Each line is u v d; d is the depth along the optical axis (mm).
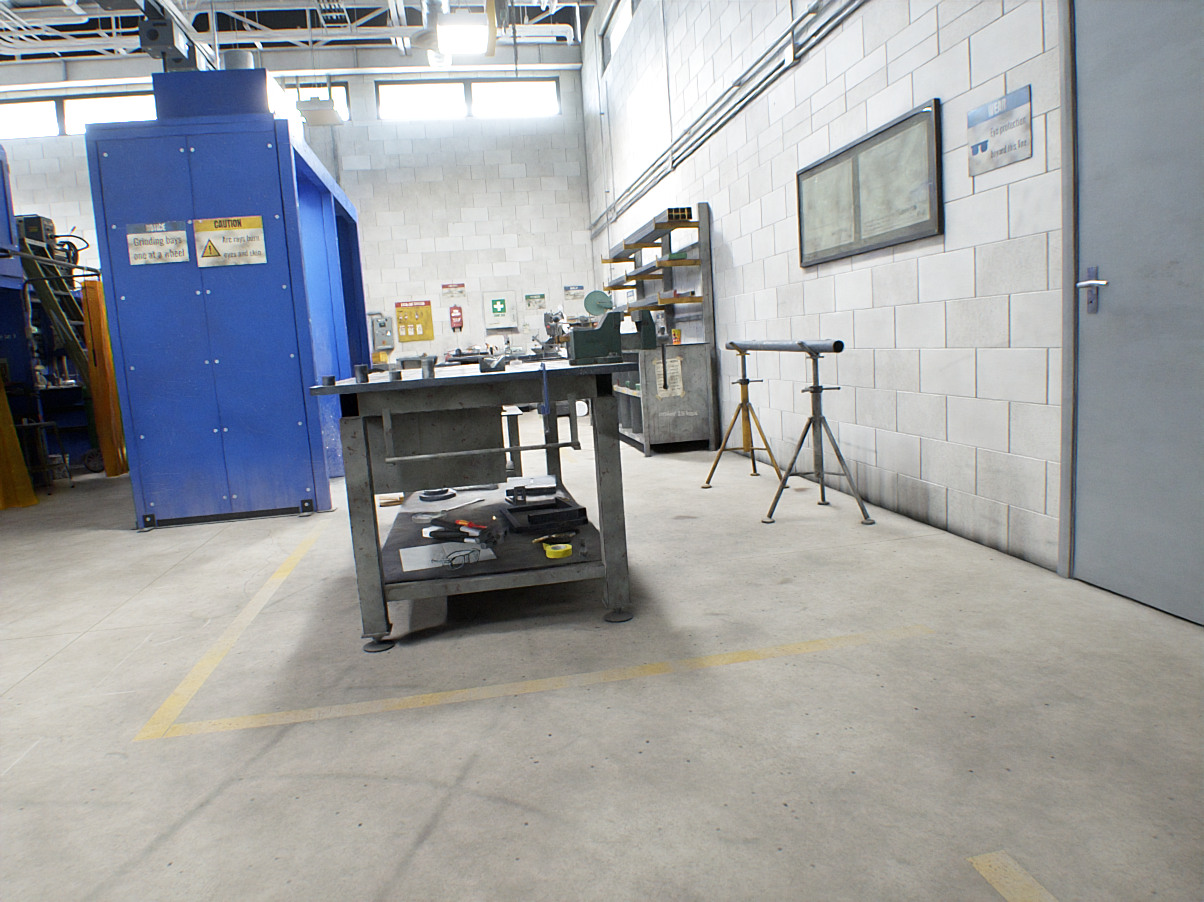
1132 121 2222
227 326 4602
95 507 5574
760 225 5164
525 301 11560
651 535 3703
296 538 4141
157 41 6601
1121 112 2257
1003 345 2910
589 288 11703
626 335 2628
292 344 4681
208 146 4452
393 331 11292
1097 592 2506
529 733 1867
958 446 3252
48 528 4875
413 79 10921
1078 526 2609
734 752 1715
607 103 9545
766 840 1400
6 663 2514
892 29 3405
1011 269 2823
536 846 1430
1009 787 1493
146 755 1851
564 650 2371
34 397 6822
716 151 5870
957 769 1573
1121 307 2343
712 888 1284
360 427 2363
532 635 2513
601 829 1470
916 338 3488
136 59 10105
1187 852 1250
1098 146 2360
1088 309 2471
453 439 2567
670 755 1722
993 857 1296
